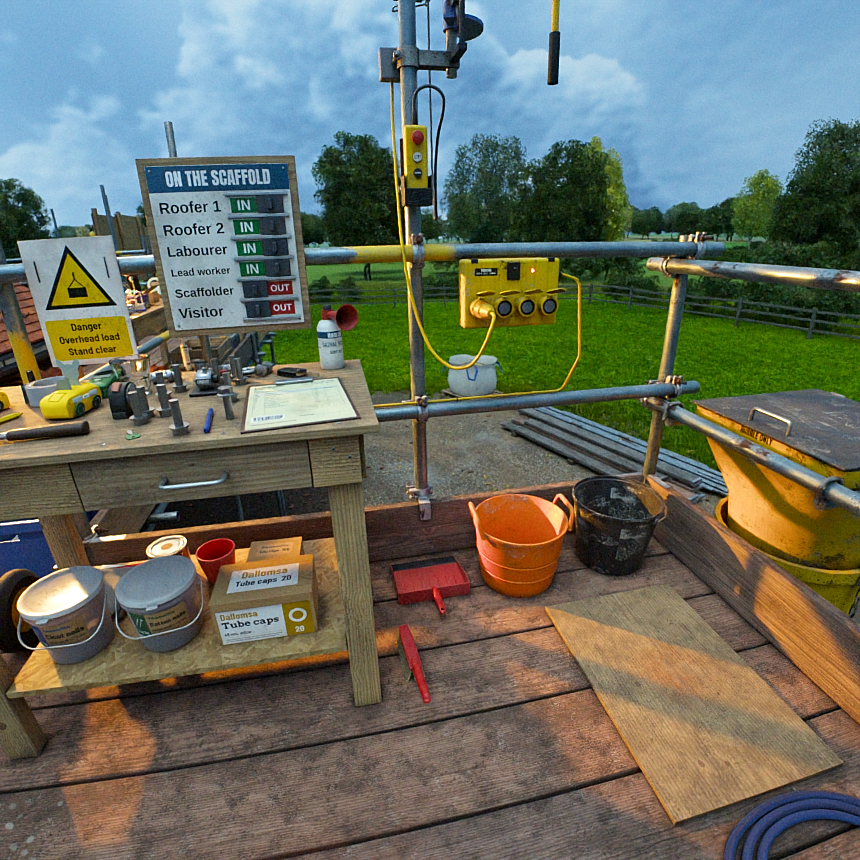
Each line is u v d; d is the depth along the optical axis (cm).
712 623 143.4
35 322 453.6
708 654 131.0
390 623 148.1
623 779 101.5
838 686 114.0
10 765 104.2
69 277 121.3
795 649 126.3
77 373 98.7
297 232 127.9
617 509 182.2
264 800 99.1
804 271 113.4
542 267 139.5
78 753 107.9
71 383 99.6
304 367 131.4
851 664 110.4
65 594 105.3
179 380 111.3
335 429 87.8
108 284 123.9
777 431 139.2
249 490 90.3
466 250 140.7
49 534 130.7
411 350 155.5
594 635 139.6
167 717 117.6
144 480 85.3
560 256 148.0
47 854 87.5
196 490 88.1
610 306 2684.7
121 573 133.9
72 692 123.9
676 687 121.6
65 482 82.5
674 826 91.9
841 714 112.1
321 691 125.2
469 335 1910.0
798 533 141.7
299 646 112.3
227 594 111.0
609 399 170.3
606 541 159.7
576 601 153.3
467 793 100.1
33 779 101.5
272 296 132.3
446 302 2955.8
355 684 117.5
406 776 103.9
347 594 106.7
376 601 158.0
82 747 109.3
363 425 88.7
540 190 4463.7
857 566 145.3
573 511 154.7
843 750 103.5
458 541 181.5
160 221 119.7
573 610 149.6
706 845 88.2
